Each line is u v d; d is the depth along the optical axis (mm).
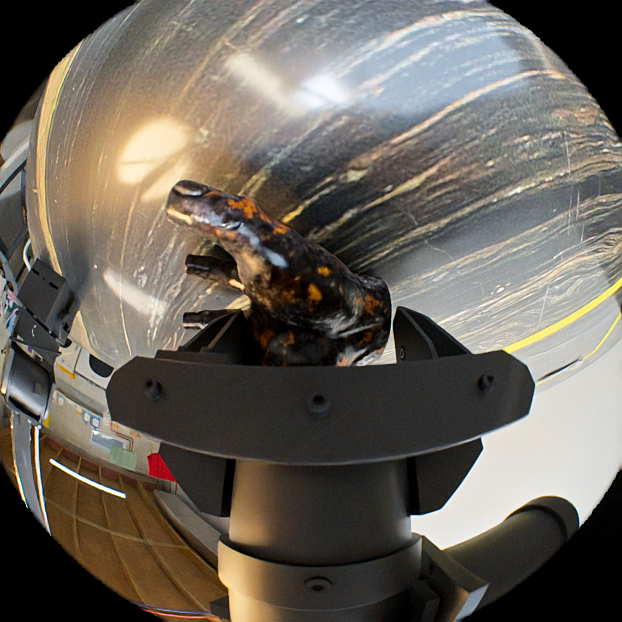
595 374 324
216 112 68
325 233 120
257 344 111
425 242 117
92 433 2228
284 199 105
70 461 1380
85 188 85
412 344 93
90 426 2213
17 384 62
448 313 168
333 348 111
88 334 316
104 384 2331
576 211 64
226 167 91
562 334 187
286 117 72
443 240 114
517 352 228
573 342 208
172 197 66
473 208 94
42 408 96
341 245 126
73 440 1751
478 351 223
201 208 69
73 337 379
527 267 116
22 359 83
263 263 83
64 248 127
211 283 161
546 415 475
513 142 57
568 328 174
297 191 101
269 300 95
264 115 71
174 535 1169
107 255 138
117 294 184
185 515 1568
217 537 1272
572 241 83
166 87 51
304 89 61
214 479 53
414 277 140
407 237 117
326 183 97
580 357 280
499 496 429
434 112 61
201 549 994
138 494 2028
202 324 131
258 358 111
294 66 52
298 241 89
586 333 183
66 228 108
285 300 94
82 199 91
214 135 77
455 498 565
